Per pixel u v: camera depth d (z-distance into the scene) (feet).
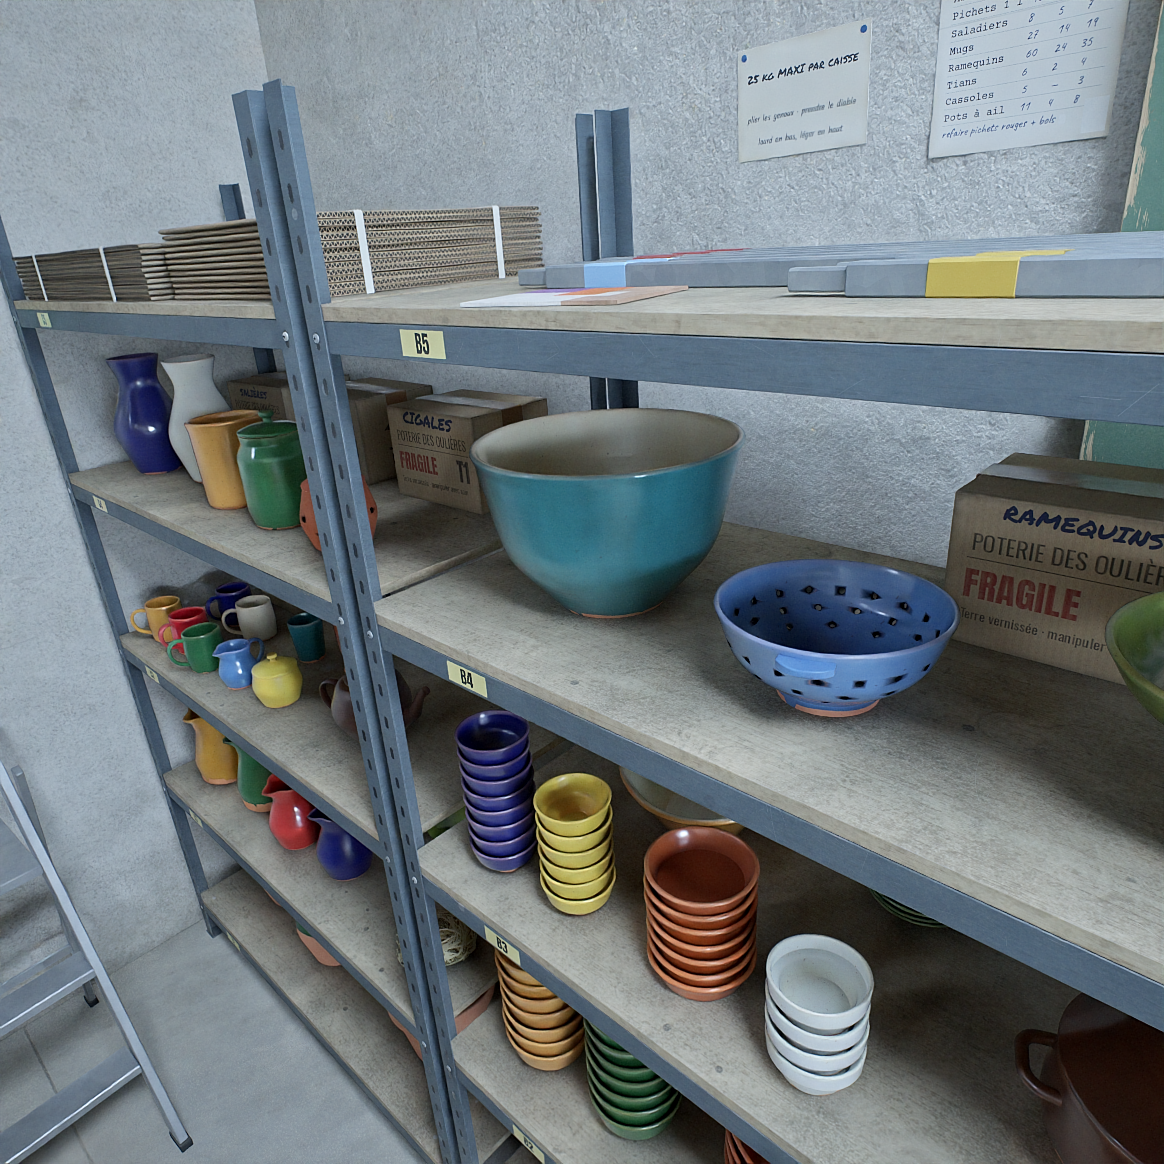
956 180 3.569
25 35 5.596
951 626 2.375
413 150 5.869
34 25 5.619
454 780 4.644
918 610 2.685
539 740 4.959
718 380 1.929
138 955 7.717
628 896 3.754
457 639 3.206
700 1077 2.939
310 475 3.464
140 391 5.785
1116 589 2.528
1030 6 3.196
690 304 2.113
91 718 6.923
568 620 3.301
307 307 3.049
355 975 5.284
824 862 2.194
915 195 3.701
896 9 3.514
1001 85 3.343
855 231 3.934
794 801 2.199
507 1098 4.334
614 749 2.660
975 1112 2.762
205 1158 5.956
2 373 5.931
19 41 5.580
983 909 1.903
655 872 3.225
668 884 3.187
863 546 4.447
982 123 3.431
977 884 1.894
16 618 6.349
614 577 2.988
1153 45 2.877
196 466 5.561
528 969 3.585
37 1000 5.505
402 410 4.812
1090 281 1.653
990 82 3.366
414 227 3.745
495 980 5.065
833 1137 2.716
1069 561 2.596
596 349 2.157
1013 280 1.745
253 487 4.500
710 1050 3.029
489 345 2.439
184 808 7.021
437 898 4.005
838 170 3.896
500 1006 4.856
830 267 2.026
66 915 5.684
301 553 4.234
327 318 2.998
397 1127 5.750
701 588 3.509
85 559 6.611
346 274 3.597
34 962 7.036
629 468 3.747
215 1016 7.066
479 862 4.020
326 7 6.010
